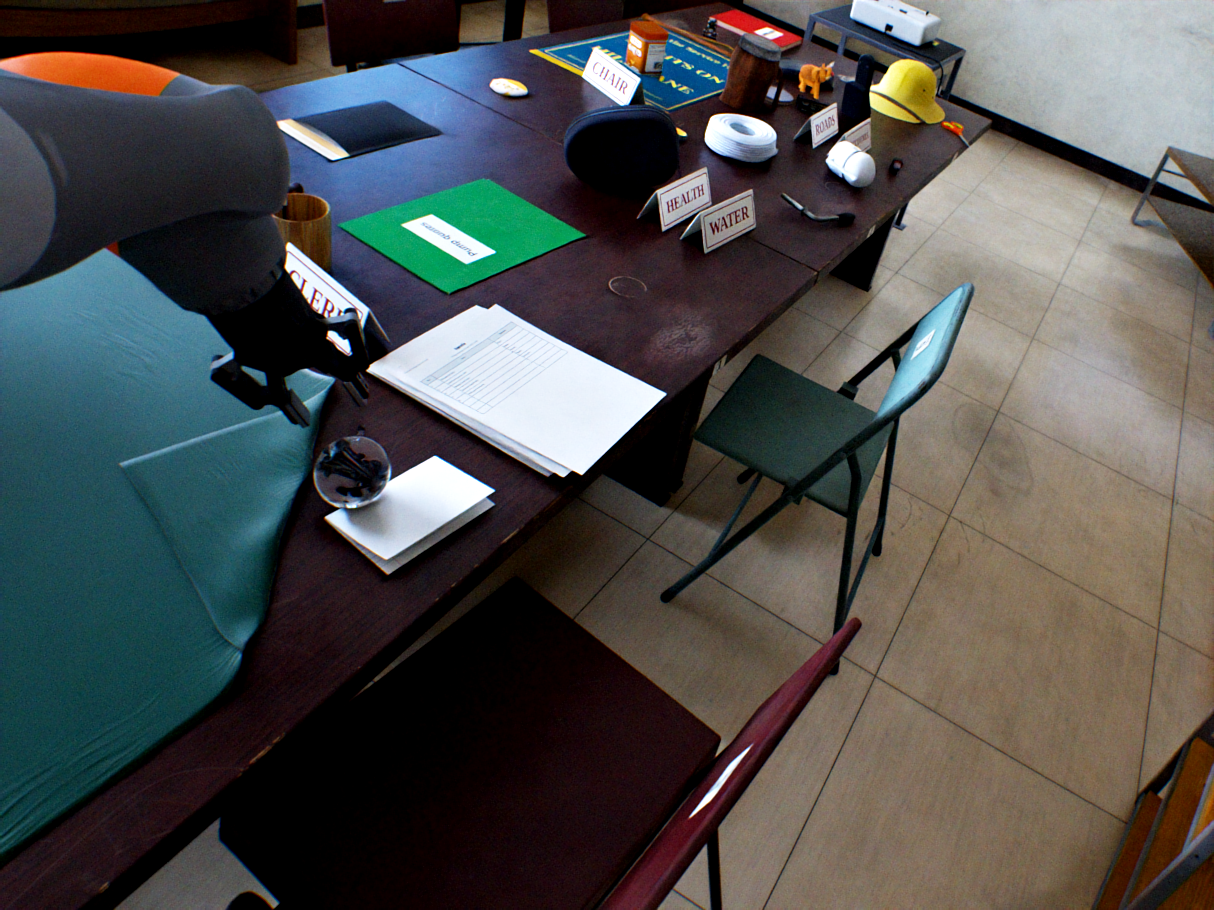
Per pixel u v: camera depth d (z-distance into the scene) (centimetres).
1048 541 245.2
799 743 173.8
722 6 318.0
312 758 99.9
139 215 54.2
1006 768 182.6
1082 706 201.6
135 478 92.4
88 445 94.3
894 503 239.1
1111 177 539.7
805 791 166.0
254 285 70.8
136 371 104.3
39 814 69.0
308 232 123.2
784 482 173.1
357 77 186.2
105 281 115.1
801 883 151.9
